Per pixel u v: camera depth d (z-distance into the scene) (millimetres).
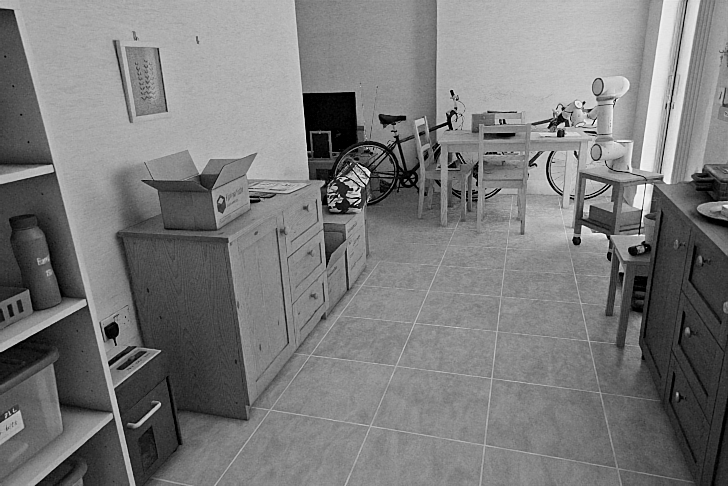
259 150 3028
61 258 1353
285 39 3282
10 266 1417
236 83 2756
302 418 2110
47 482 1410
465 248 3938
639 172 3537
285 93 3318
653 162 4534
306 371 2435
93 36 1851
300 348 2639
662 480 1732
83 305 1367
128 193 2043
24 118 1239
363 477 1794
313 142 5371
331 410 2149
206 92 2503
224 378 2078
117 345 1897
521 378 2302
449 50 5220
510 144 4164
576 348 2519
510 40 5030
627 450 1865
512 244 3973
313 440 1983
